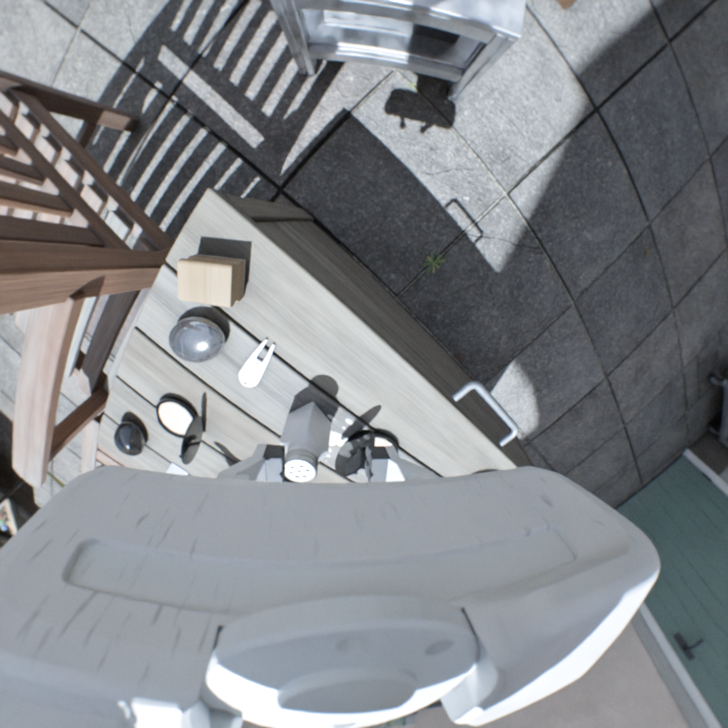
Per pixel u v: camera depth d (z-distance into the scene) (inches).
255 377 13.56
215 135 24.43
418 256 31.62
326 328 12.74
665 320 35.76
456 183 27.82
